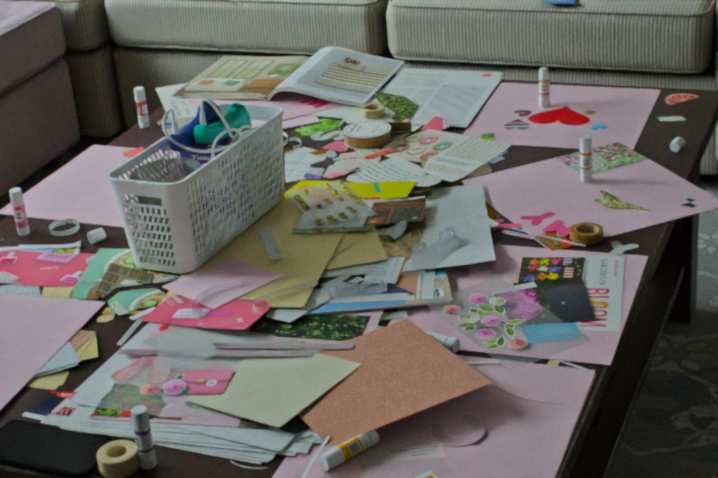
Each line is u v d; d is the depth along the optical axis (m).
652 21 3.041
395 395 1.645
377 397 1.647
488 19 3.178
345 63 2.785
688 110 2.466
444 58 3.270
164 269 2.033
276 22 3.387
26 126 3.442
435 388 1.645
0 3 3.520
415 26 3.253
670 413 2.389
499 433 1.592
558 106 2.535
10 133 3.383
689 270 2.605
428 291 1.900
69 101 3.611
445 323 1.837
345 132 2.440
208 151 2.083
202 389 1.715
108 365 1.805
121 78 3.653
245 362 1.769
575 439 1.575
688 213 2.080
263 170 2.220
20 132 3.420
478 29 3.197
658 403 2.420
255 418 1.635
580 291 1.879
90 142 3.816
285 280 1.961
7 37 3.318
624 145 2.338
